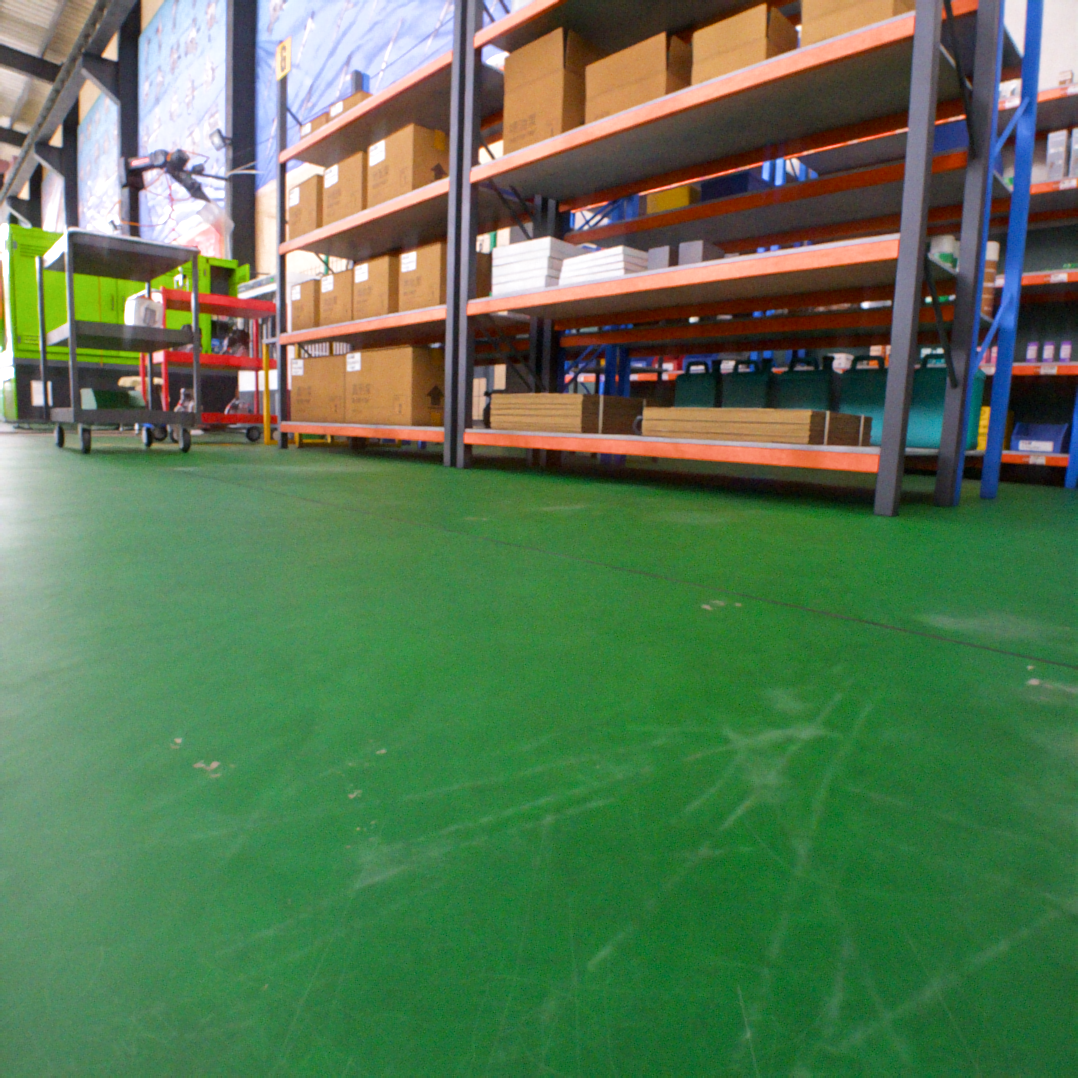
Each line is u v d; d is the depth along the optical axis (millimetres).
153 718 358
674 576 766
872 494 2016
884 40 1348
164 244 2628
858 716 395
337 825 270
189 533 927
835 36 1528
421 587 672
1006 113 2937
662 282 1796
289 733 349
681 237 2587
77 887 224
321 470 2155
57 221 19215
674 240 2633
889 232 3609
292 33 8227
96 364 6345
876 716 395
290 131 8429
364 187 2853
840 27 1518
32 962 190
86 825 260
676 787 310
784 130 1879
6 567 685
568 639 524
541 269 2221
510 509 1321
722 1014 186
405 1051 171
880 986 196
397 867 246
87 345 2963
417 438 2659
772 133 1904
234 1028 174
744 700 415
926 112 1309
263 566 739
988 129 1579
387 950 206
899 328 1389
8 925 204
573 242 2609
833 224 2317
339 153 3294
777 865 254
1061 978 197
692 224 2416
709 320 2226
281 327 3469
